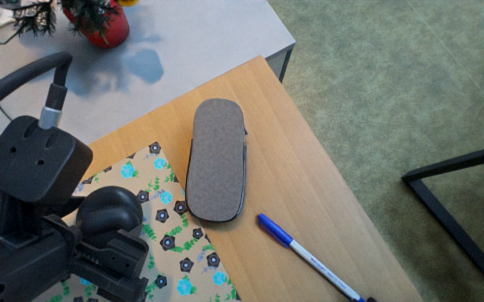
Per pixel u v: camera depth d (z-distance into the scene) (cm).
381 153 110.9
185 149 33.1
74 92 68.7
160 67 70.1
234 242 30.7
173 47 71.3
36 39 72.2
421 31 123.3
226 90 34.8
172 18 73.3
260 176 32.4
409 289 29.5
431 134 112.6
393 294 29.4
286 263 30.2
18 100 68.3
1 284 15.3
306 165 32.6
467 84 117.4
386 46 121.8
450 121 113.8
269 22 72.8
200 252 30.5
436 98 116.1
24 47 71.7
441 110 114.9
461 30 123.3
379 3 126.8
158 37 72.0
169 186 32.1
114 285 20.2
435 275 100.5
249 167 32.6
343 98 116.4
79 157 17.2
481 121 113.7
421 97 116.2
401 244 103.1
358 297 28.7
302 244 30.6
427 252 102.3
